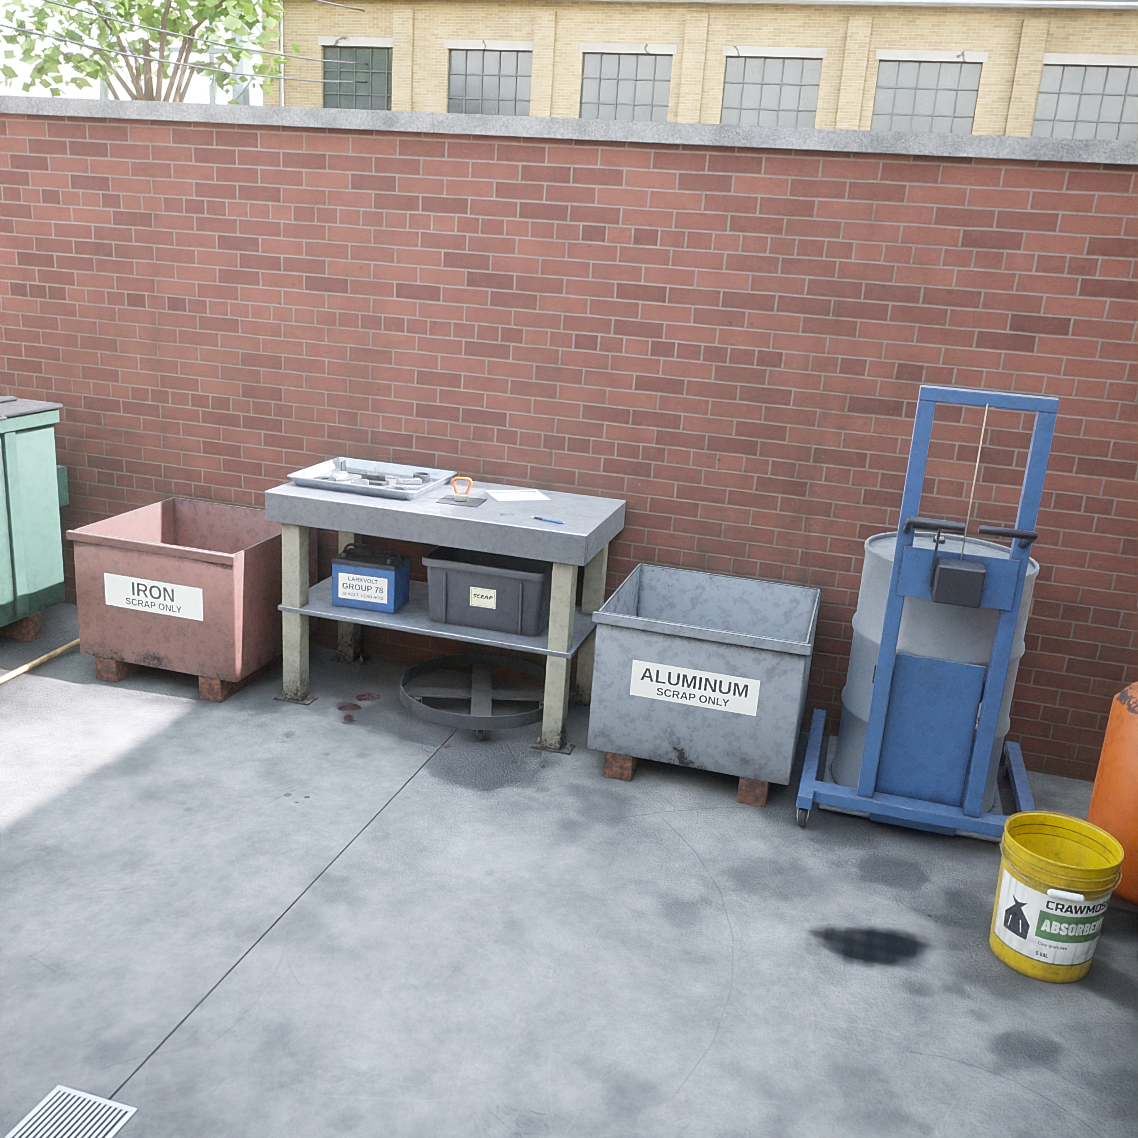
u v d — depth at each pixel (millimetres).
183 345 4811
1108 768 3260
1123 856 2951
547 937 3052
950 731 3628
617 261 4203
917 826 3743
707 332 4178
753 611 4346
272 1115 2382
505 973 2891
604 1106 2470
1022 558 3364
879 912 3276
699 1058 2636
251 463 4869
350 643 4826
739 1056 2652
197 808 3589
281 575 4549
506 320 4382
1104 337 3812
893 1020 2814
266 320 4671
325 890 3197
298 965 2867
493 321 4398
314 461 4780
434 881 3278
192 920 3020
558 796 3826
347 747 4078
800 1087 2566
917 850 3636
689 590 4396
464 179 4284
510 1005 2773
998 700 3495
